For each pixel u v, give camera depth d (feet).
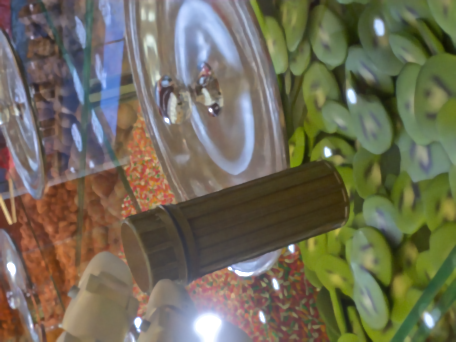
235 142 1.561
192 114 1.714
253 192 1.178
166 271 1.120
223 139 1.604
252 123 1.482
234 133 1.553
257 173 1.524
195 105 1.683
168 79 1.539
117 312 0.741
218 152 1.647
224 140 1.602
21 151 3.393
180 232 1.123
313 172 1.209
